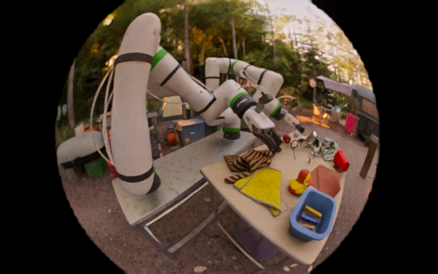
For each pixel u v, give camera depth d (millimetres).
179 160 739
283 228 235
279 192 347
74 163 763
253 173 440
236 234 689
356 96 2249
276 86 569
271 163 549
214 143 975
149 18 151
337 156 420
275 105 604
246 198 365
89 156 1006
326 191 303
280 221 260
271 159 537
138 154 253
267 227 251
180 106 4464
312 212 231
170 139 2165
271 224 258
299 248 154
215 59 779
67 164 658
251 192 383
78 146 845
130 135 231
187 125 2198
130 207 360
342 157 377
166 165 681
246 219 290
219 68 819
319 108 3879
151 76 383
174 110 4326
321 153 595
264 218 282
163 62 359
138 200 408
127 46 161
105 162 1452
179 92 469
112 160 256
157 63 349
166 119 4162
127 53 167
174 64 393
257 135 412
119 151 223
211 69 792
